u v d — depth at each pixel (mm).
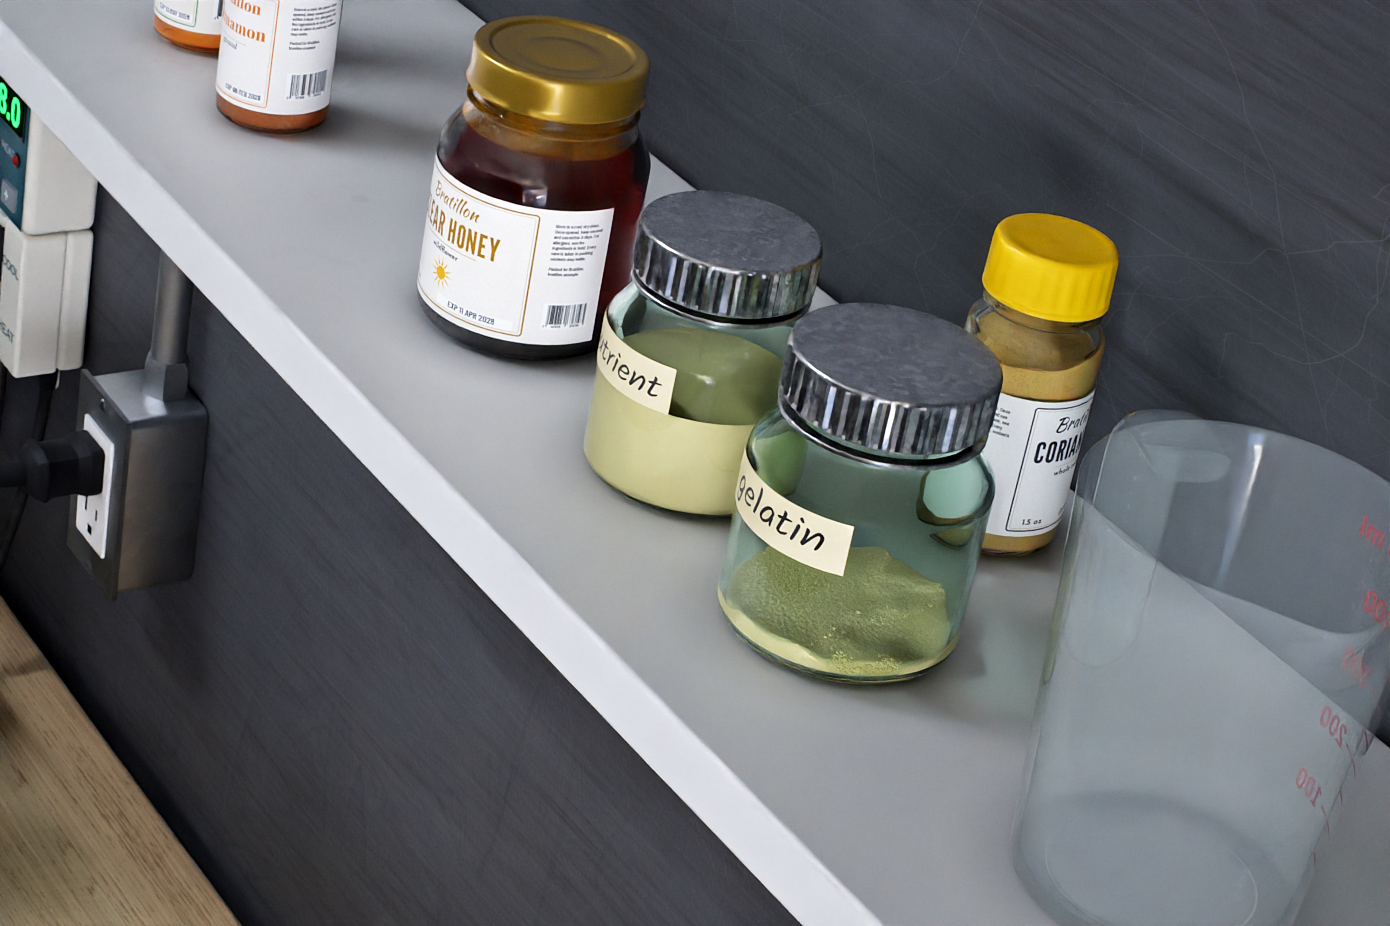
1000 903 813
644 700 876
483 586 944
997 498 956
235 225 1085
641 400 943
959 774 863
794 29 1113
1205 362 960
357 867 1509
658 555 939
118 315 1655
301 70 1142
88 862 1625
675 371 934
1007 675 912
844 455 862
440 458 968
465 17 1287
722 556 944
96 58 1192
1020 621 940
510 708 1358
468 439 981
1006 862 830
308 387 1024
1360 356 903
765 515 879
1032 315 929
